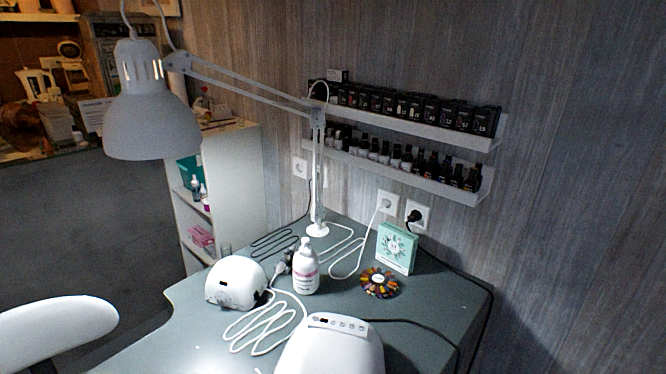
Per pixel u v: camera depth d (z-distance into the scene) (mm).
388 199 1131
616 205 716
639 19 607
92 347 1609
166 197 1664
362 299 899
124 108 595
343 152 1042
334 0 1019
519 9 721
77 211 1386
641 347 767
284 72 1260
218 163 1357
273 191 1555
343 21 1021
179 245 1803
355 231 1189
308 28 1119
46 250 1344
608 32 640
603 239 751
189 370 704
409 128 862
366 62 1013
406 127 867
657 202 670
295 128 1318
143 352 739
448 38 836
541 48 717
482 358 1071
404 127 871
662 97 619
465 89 847
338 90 998
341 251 1084
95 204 1430
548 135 759
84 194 1387
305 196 1410
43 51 2562
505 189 859
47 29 2542
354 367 613
